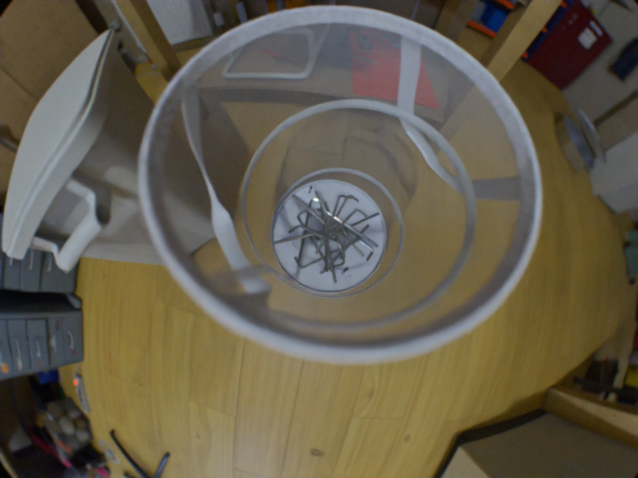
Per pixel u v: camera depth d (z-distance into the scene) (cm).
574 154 72.2
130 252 35.8
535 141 80.4
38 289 35.6
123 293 62.2
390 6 58.1
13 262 22.9
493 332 62.5
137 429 50.1
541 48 75.6
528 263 67.5
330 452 54.0
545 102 90.9
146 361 57.9
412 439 54.8
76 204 17.0
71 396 47.1
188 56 86.3
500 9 77.8
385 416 57.1
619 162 46.9
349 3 60.8
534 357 59.7
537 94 91.7
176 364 58.7
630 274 61.2
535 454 25.0
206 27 67.1
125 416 50.9
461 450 43.2
